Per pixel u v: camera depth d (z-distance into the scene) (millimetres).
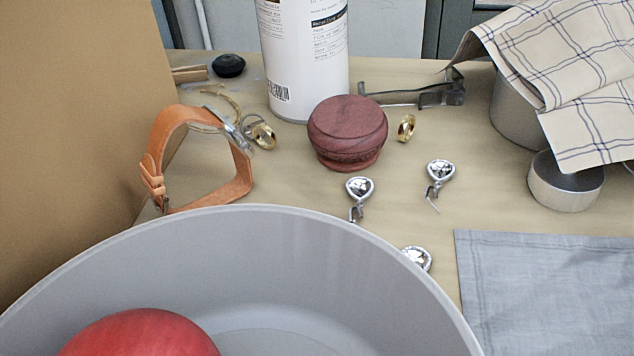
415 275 198
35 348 203
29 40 221
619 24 339
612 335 246
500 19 336
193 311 254
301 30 334
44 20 229
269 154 363
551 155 320
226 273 247
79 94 257
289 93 370
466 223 305
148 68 321
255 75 443
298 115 382
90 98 266
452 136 367
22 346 198
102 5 270
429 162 347
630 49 329
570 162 294
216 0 1538
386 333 225
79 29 253
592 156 290
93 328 184
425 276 197
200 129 381
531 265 279
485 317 257
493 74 425
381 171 343
